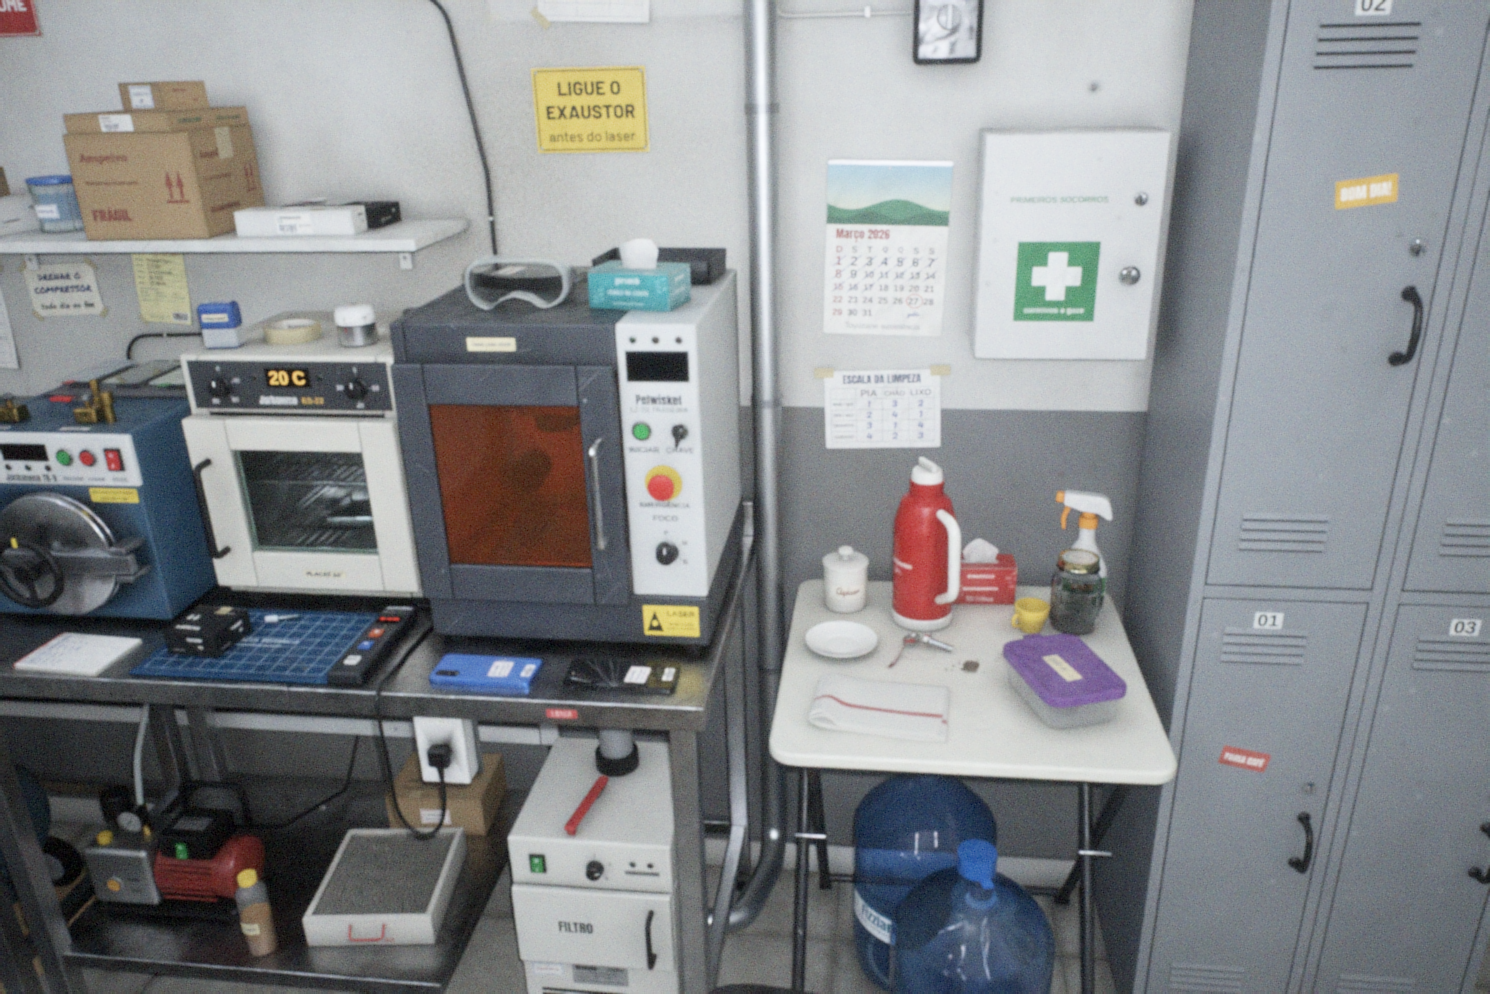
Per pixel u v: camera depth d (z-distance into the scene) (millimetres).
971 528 2107
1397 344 1499
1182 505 1726
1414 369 1509
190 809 2070
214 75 1959
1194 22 1721
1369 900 1838
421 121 1945
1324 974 1906
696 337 1530
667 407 1570
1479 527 1580
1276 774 1770
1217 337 1563
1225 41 1557
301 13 1901
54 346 2200
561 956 1927
